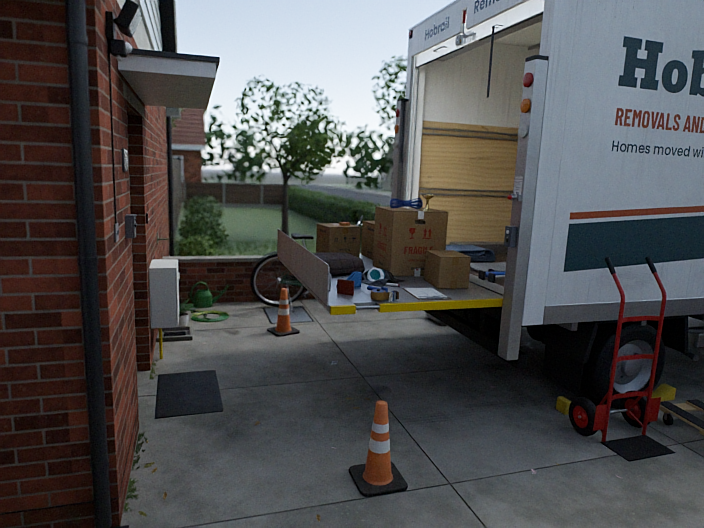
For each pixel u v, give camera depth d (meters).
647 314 3.545
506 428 3.386
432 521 2.442
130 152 3.764
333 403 3.656
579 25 2.967
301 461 2.907
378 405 2.660
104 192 2.083
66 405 2.147
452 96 5.048
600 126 3.142
